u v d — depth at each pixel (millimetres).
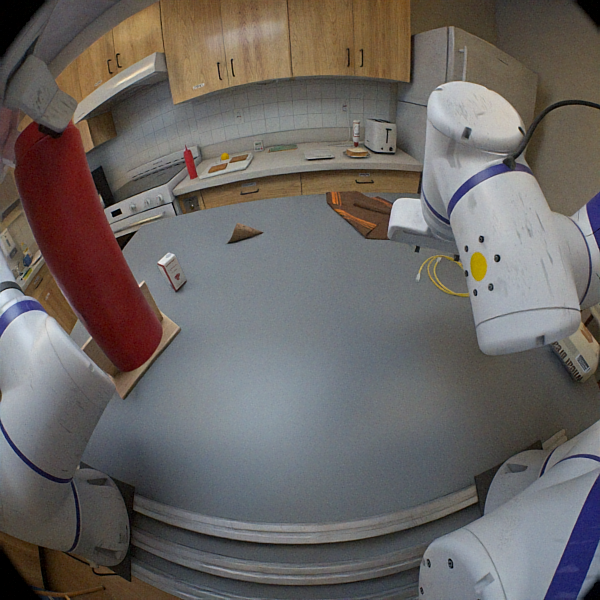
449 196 168
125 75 659
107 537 159
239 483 328
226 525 257
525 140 102
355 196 998
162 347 510
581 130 457
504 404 367
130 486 268
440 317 538
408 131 1269
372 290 613
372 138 1214
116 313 113
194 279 691
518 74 545
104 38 438
